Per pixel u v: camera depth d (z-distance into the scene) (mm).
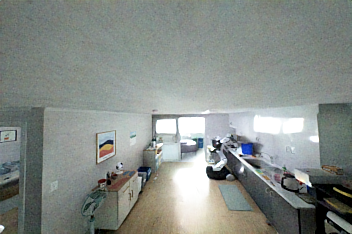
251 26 159
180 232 1609
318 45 205
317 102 1105
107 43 191
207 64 272
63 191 1305
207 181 2872
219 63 268
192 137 5828
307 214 1198
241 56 238
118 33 169
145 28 160
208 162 3768
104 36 174
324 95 721
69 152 1381
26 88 459
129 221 1792
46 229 1145
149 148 3610
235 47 207
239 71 317
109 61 251
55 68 282
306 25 159
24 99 709
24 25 152
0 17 140
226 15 141
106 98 716
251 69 305
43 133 1143
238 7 131
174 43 193
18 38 176
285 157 2053
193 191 2493
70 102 867
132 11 134
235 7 131
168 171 3435
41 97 653
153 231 1629
